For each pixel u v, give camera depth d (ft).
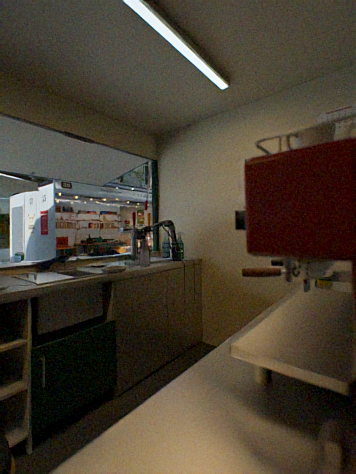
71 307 5.267
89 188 21.160
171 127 9.445
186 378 1.751
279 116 7.131
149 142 9.929
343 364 1.443
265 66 6.016
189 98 7.405
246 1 4.296
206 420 1.359
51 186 19.038
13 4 4.278
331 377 1.334
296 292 3.110
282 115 7.078
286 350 1.642
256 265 7.557
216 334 8.447
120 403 5.713
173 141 9.707
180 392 1.600
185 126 9.328
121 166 10.311
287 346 1.679
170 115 8.468
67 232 29.622
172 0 4.254
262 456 1.136
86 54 5.505
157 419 1.374
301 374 1.428
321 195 1.337
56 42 5.144
